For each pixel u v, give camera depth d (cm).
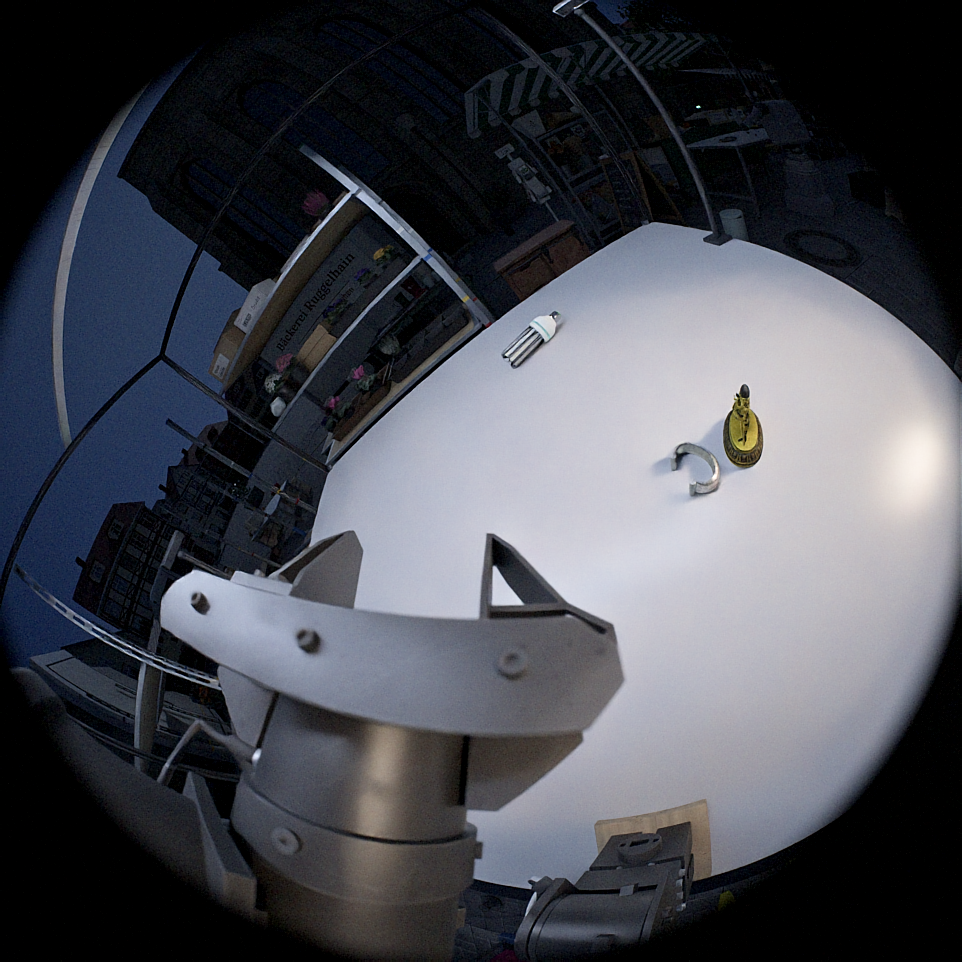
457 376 86.2
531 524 42.7
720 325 34.5
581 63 92.5
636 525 32.1
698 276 41.8
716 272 38.7
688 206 186.4
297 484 450.9
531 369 63.0
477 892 35.7
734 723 13.2
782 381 24.2
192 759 105.0
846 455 15.0
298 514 456.6
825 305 19.1
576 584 33.4
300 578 8.2
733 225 110.0
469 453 61.9
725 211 110.1
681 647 21.6
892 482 8.7
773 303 27.5
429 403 89.2
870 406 12.5
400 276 100.0
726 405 29.7
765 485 22.5
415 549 57.4
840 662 7.9
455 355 96.8
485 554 9.8
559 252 155.9
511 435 56.0
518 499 46.8
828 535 14.7
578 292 67.7
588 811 15.5
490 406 65.9
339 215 82.4
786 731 8.6
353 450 117.6
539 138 157.4
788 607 15.4
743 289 32.9
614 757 18.6
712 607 21.5
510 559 10.4
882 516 9.3
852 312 14.6
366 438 113.5
